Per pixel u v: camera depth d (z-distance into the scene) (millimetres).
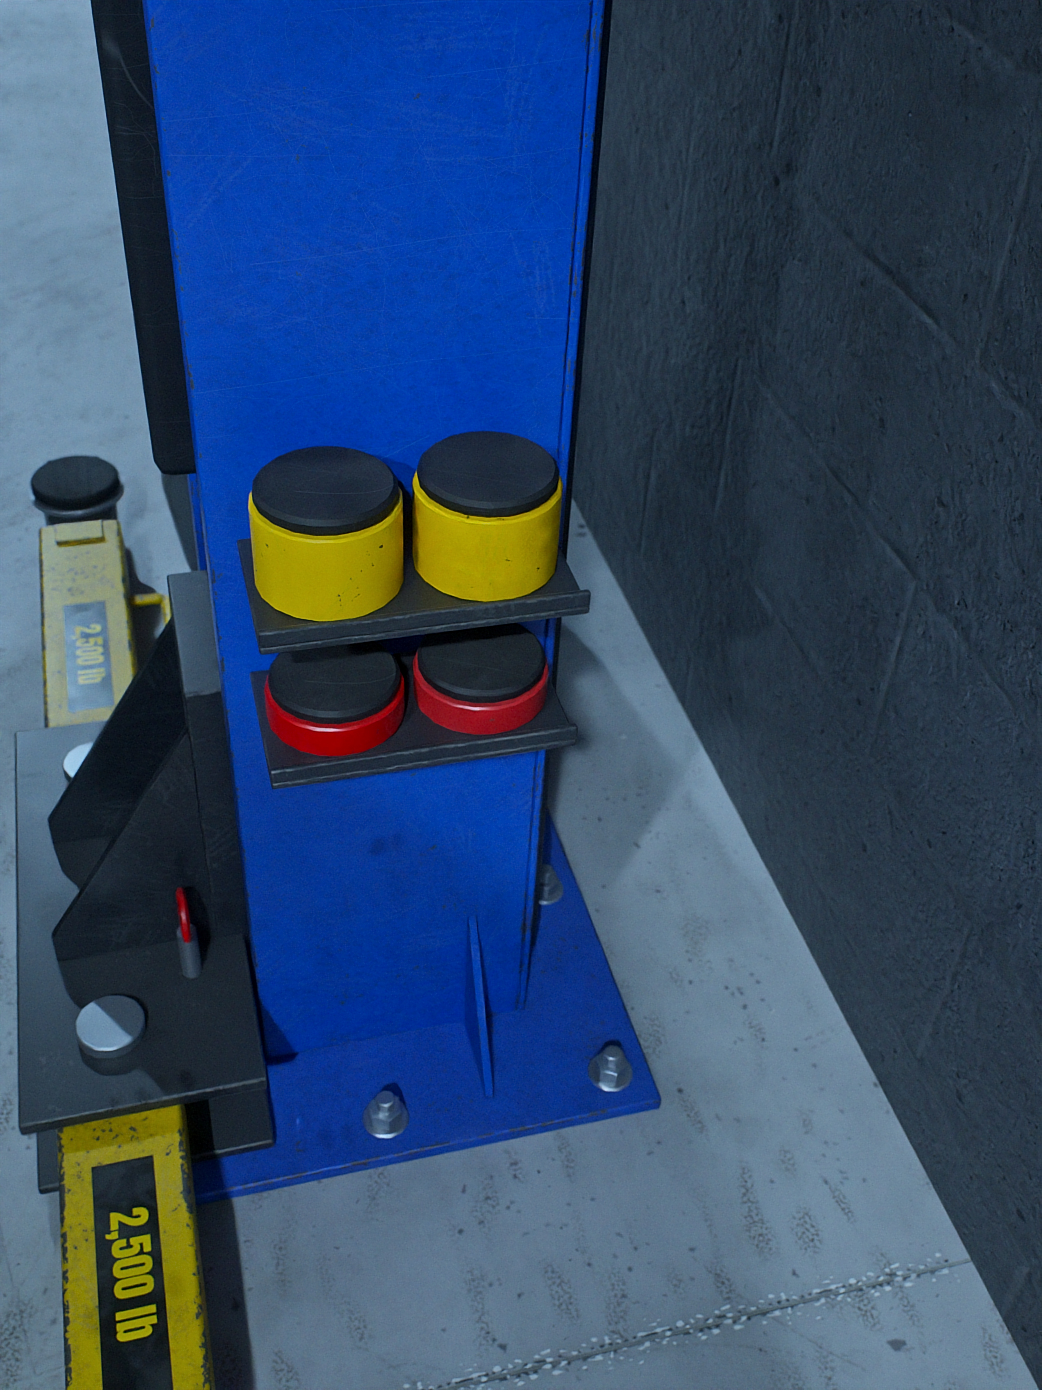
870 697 1340
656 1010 1488
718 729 1733
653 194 1704
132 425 2302
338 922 1300
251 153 846
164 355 998
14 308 2583
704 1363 1215
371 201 884
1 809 1657
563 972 1499
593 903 1593
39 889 1403
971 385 1108
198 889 1327
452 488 935
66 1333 1099
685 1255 1287
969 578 1148
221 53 807
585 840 1665
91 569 1827
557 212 920
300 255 894
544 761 1238
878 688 1322
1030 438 1043
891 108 1166
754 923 1583
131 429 2293
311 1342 1212
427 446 1005
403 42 829
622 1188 1334
